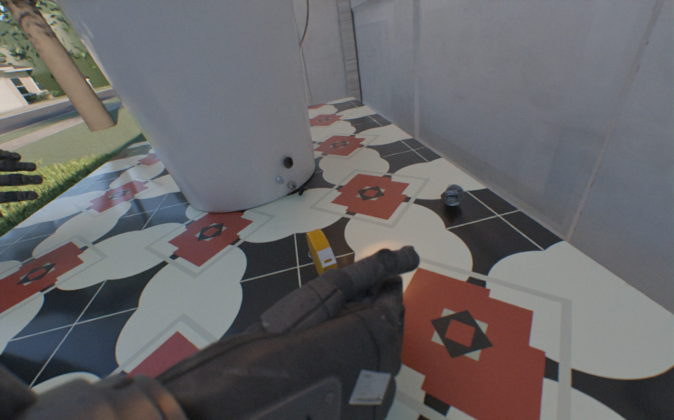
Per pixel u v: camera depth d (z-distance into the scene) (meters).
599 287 0.198
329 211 0.342
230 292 0.254
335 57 1.195
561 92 0.327
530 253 0.235
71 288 0.298
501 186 0.480
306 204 0.366
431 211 0.307
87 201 0.505
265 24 0.290
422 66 0.648
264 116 0.326
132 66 0.271
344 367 0.093
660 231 0.262
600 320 0.179
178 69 0.271
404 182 0.372
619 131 0.276
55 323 0.258
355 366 0.095
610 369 0.156
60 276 0.320
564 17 0.303
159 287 0.276
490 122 0.459
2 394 0.055
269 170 0.361
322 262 0.208
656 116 0.245
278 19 0.303
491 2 0.398
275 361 0.083
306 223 0.328
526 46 0.358
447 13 0.503
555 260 0.224
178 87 0.280
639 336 0.167
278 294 0.243
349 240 0.289
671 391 0.143
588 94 0.301
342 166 0.449
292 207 0.365
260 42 0.292
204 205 0.381
